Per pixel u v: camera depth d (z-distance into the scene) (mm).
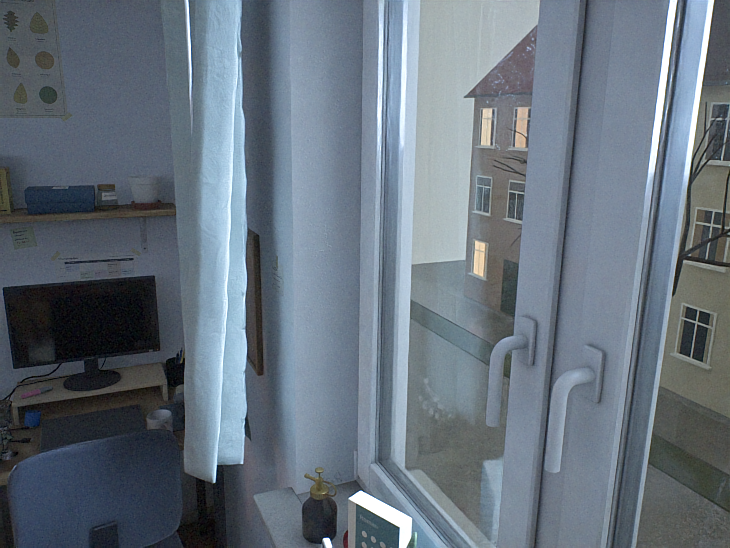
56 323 2192
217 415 1406
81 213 2141
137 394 2414
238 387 1474
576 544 804
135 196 2261
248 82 1589
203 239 1333
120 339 2292
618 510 762
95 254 2381
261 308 1676
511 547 939
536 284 831
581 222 770
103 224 2369
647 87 641
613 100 683
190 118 1341
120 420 2145
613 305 710
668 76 637
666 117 647
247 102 1617
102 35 2220
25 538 1551
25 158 2211
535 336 841
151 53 2299
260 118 1513
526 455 884
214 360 1380
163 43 2308
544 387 843
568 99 749
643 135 651
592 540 776
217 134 1289
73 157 2273
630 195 673
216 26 1251
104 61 2242
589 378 732
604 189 707
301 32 1258
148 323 2319
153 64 2310
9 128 2170
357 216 1406
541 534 899
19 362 2174
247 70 1588
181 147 1369
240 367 1463
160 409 2081
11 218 2044
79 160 2284
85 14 2184
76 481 1575
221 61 1262
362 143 1311
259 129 1531
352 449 1549
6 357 2337
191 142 1355
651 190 663
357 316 1466
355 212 1401
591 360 737
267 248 1562
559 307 821
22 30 2118
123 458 1621
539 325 833
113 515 1655
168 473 1701
